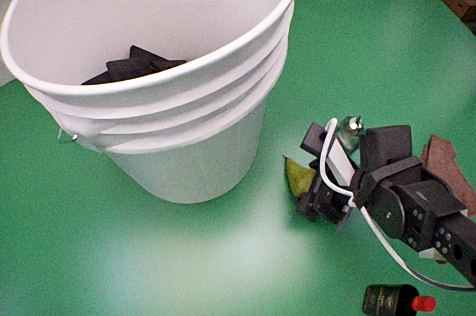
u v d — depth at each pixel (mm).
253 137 416
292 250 495
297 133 582
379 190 317
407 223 281
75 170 554
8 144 580
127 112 213
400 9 750
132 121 234
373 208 336
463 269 209
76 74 379
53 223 510
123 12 411
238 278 477
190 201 509
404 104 612
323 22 711
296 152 566
